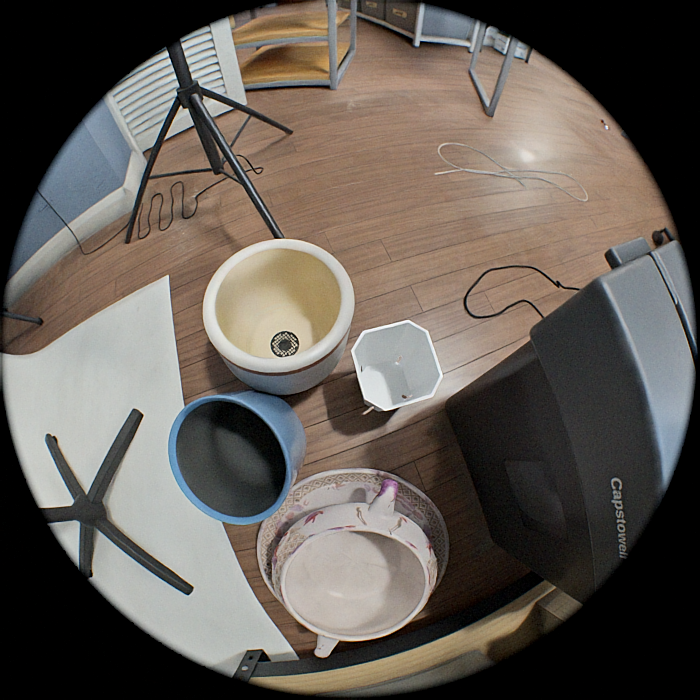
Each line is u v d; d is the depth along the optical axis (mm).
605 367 136
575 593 175
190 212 631
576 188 693
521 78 988
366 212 621
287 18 668
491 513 405
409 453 483
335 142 698
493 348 535
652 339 116
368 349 449
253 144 704
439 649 287
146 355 525
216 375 518
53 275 597
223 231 609
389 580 386
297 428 400
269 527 422
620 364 123
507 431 297
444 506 455
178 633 348
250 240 600
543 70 1138
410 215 621
